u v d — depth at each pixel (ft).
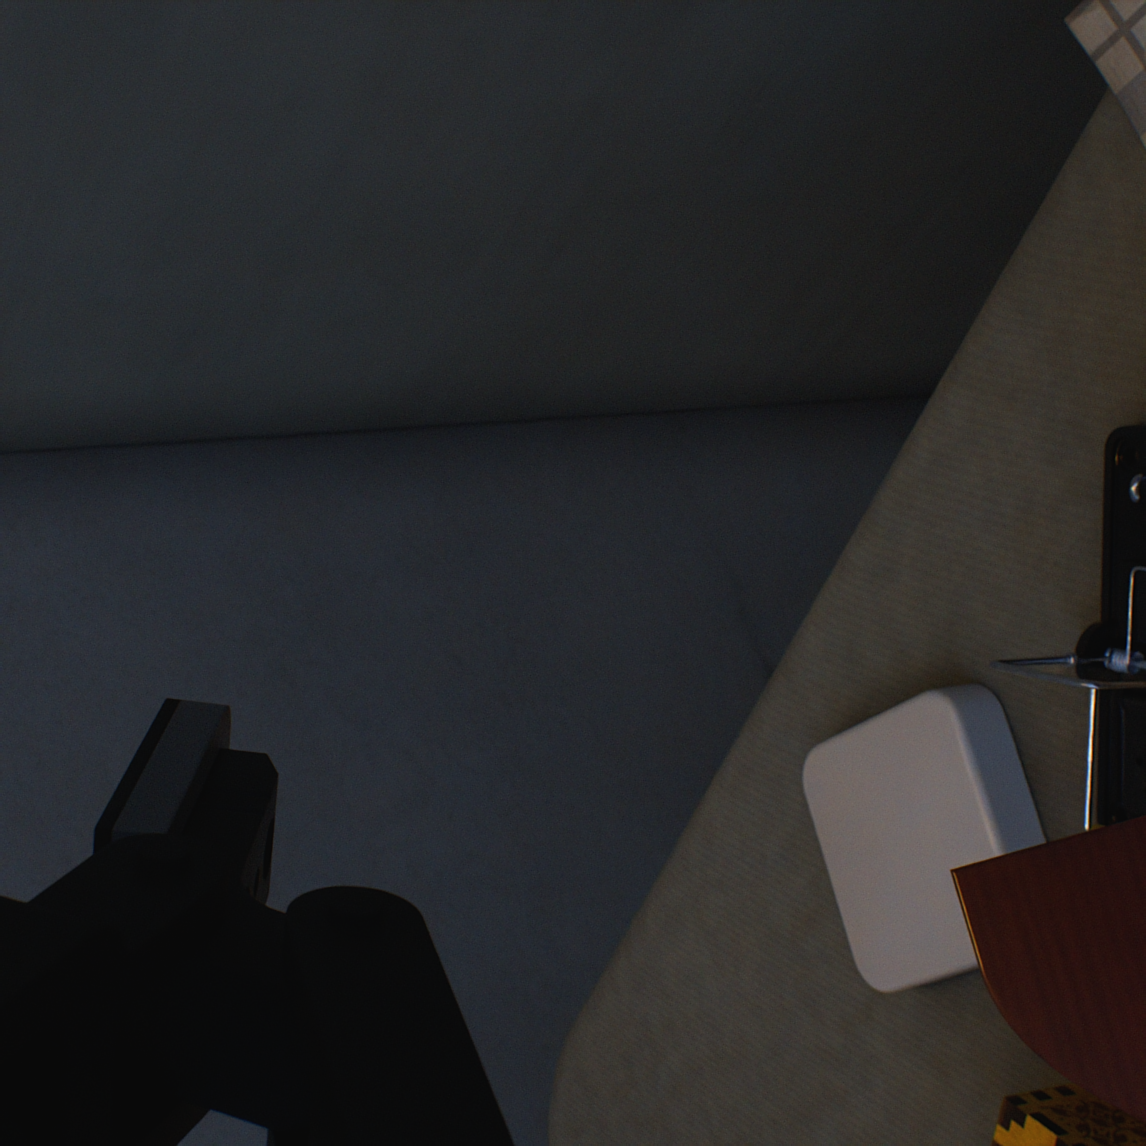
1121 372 1.624
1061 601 1.698
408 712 3.156
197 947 0.616
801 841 2.008
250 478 3.257
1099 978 1.048
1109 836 1.054
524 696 3.263
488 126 2.812
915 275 3.595
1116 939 1.047
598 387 3.544
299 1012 0.577
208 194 2.729
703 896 2.151
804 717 1.987
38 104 2.473
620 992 2.299
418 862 3.030
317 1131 0.544
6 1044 0.517
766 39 2.863
